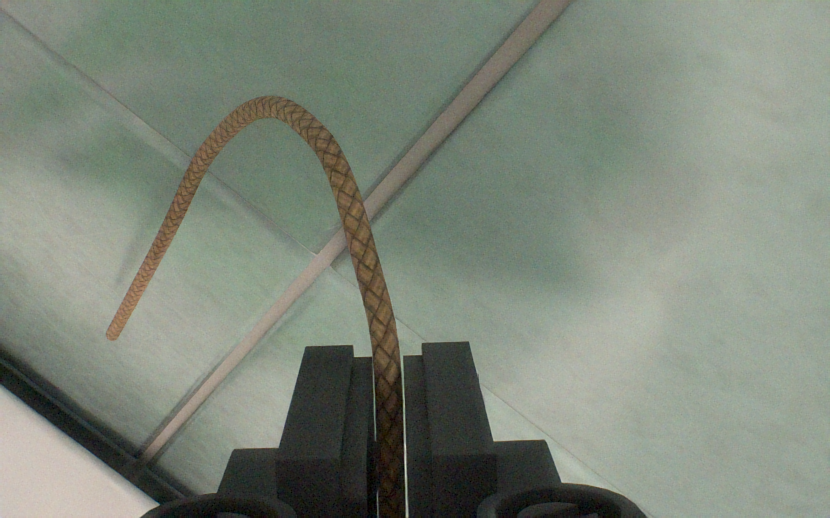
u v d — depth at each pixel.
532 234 0.197
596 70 0.162
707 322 0.190
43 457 0.374
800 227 0.164
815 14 0.137
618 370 0.214
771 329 0.183
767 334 0.184
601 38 0.157
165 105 0.228
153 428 0.381
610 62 0.160
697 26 0.147
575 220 0.189
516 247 0.202
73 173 0.272
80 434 0.432
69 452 0.377
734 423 0.207
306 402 0.115
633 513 0.093
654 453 0.229
